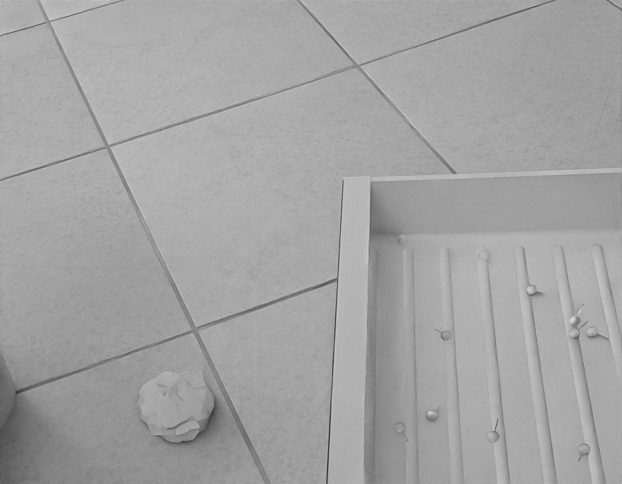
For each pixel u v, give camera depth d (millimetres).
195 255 657
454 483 498
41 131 786
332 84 782
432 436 522
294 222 668
